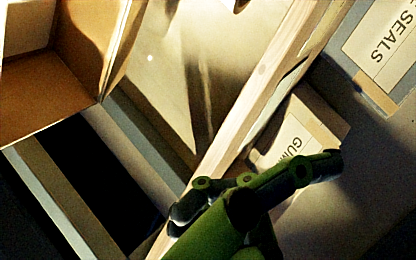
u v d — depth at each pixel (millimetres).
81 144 1388
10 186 1735
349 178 689
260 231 214
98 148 1341
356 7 536
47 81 730
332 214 727
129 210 1320
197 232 196
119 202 1339
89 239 663
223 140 438
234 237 197
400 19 511
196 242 192
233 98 776
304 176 223
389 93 543
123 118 902
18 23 674
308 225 763
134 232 1339
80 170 1437
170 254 193
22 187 1689
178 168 871
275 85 435
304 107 574
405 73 525
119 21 658
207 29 765
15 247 1600
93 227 681
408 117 608
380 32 529
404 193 644
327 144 569
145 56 874
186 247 192
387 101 547
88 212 694
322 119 571
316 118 568
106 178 1363
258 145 632
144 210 1276
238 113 417
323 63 658
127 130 906
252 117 443
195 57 800
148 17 838
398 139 625
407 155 624
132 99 936
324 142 571
